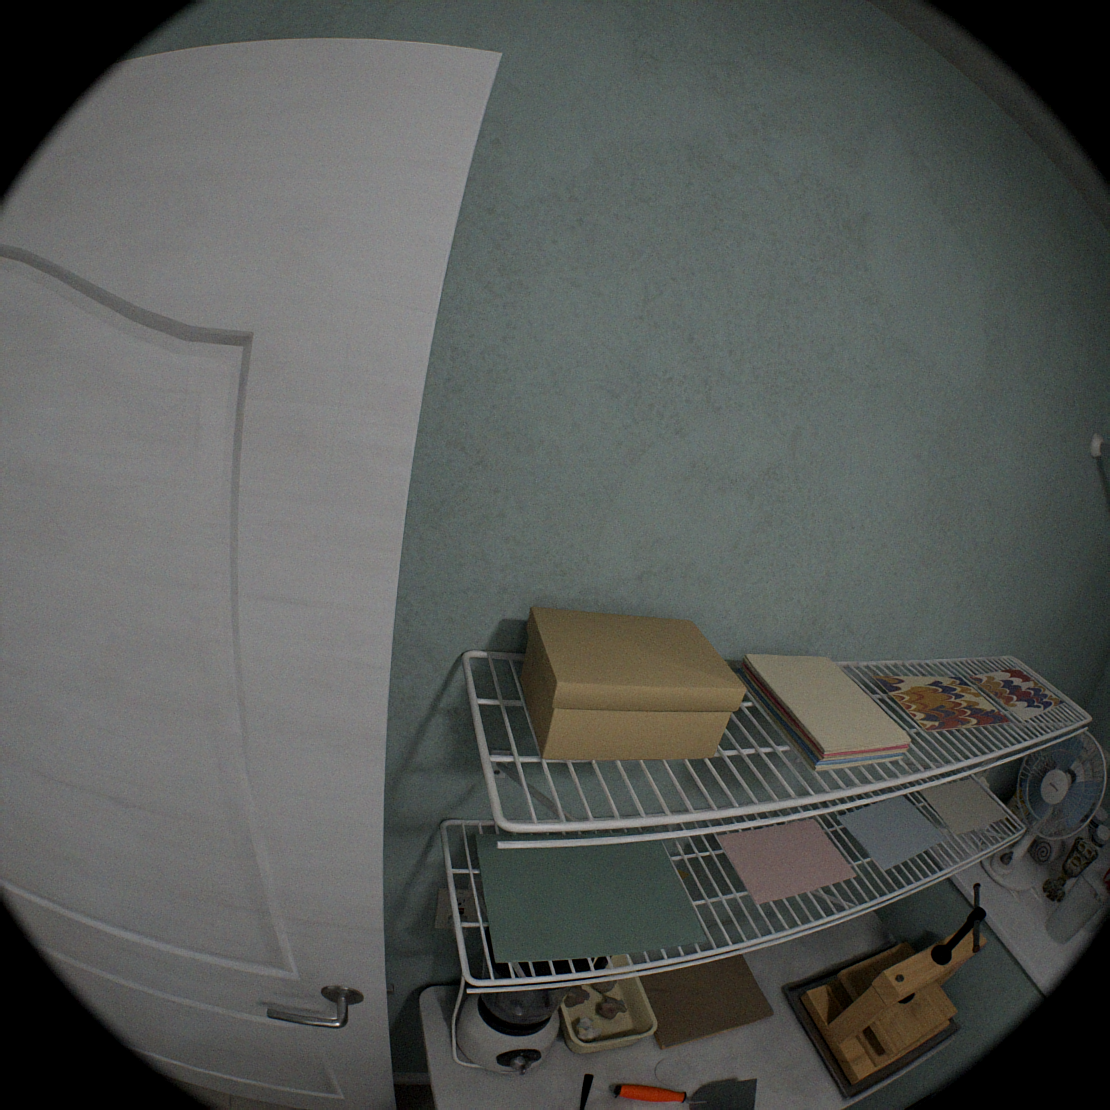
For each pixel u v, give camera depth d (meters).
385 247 0.346
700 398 0.589
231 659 0.434
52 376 0.313
